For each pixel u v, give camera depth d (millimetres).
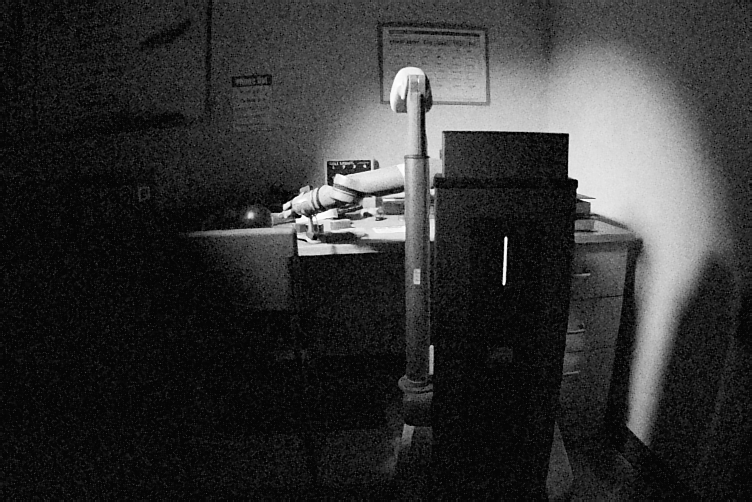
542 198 822
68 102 1639
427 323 1044
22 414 1579
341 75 1809
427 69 1848
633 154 1383
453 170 842
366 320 2052
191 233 1100
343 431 1673
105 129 1622
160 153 1769
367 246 1234
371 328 2063
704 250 1091
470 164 836
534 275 853
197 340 1325
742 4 837
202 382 1777
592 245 1350
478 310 879
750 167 907
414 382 1065
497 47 1867
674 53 1120
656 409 1292
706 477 1039
